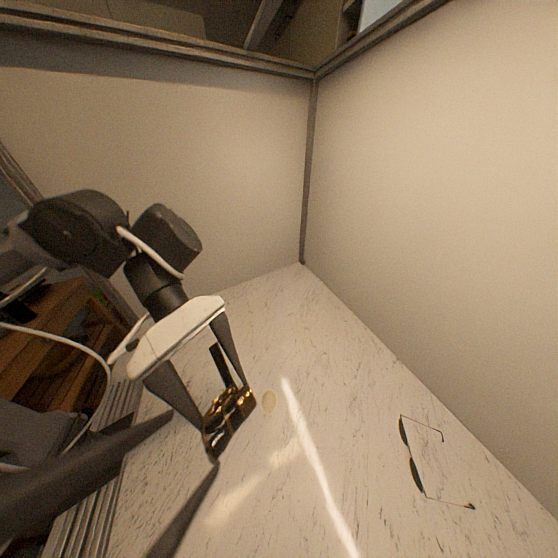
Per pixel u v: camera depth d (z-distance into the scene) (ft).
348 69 1.633
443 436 1.376
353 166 1.848
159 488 1.202
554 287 0.868
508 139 0.891
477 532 1.027
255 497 1.160
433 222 1.292
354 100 1.653
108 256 0.543
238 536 1.043
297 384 1.717
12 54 1.051
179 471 1.265
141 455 1.338
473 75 0.947
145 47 1.265
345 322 2.314
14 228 0.435
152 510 1.127
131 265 0.593
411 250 1.491
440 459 1.275
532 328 0.967
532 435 1.065
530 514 1.070
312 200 2.733
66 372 3.206
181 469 1.273
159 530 1.066
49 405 2.804
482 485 1.170
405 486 1.179
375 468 1.250
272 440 1.388
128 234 0.529
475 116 0.977
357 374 1.776
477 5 0.877
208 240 2.364
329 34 2.733
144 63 1.347
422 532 1.035
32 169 1.309
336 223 2.326
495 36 0.851
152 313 0.626
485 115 0.942
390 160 1.476
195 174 1.904
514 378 1.082
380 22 1.233
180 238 0.600
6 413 0.786
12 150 1.220
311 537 1.033
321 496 1.156
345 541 1.019
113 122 1.412
